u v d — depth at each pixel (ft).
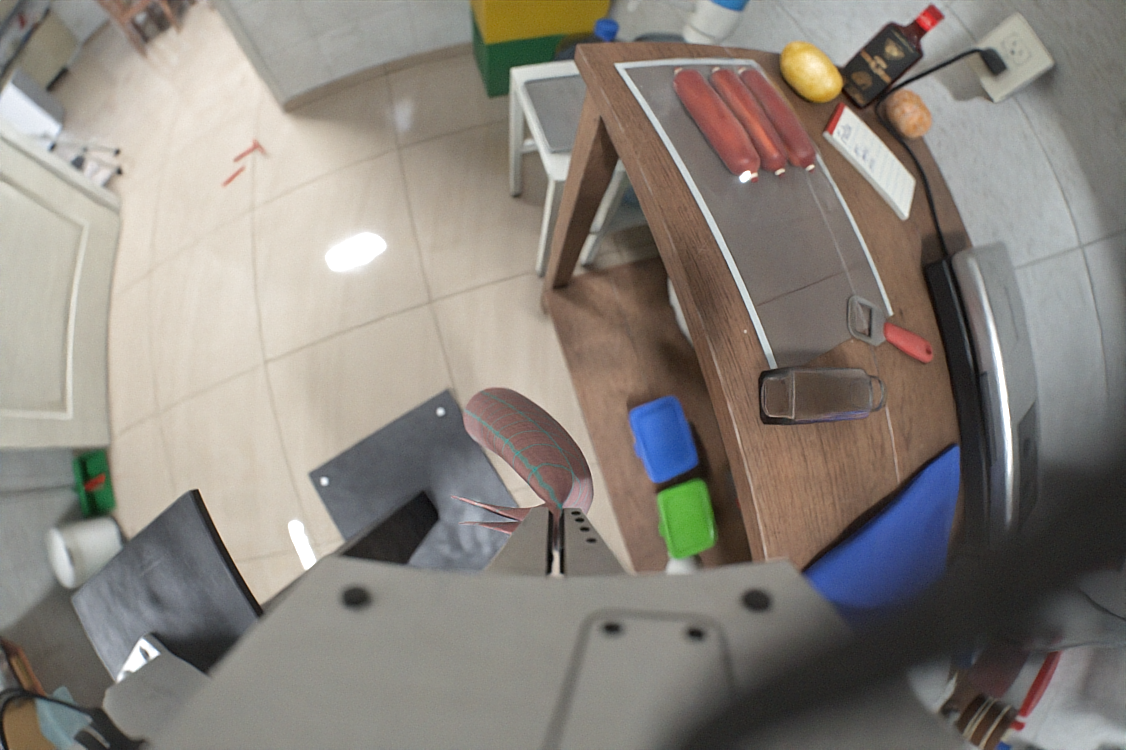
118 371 2.995
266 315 3.436
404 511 2.793
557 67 2.230
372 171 3.722
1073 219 0.556
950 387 0.994
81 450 2.718
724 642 0.179
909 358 0.965
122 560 0.530
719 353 0.867
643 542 2.934
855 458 0.901
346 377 3.517
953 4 0.573
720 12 1.364
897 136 1.067
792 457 0.871
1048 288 0.778
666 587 0.239
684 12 2.227
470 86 3.970
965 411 0.933
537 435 0.785
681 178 0.900
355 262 3.622
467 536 3.497
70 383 2.203
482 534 3.518
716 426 3.097
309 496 3.350
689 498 2.721
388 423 3.496
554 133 2.156
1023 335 0.800
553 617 0.210
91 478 2.716
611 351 3.035
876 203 1.009
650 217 0.934
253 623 0.596
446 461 3.539
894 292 0.979
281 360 3.427
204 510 0.625
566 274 2.777
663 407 2.751
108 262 2.894
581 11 2.941
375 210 3.693
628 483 2.961
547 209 2.549
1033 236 0.784
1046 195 0.649
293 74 3.109
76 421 2.253
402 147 3.795
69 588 1.543
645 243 4.042
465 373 3.680
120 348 3.023
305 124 3.651
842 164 1.002
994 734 0.625
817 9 1.258
